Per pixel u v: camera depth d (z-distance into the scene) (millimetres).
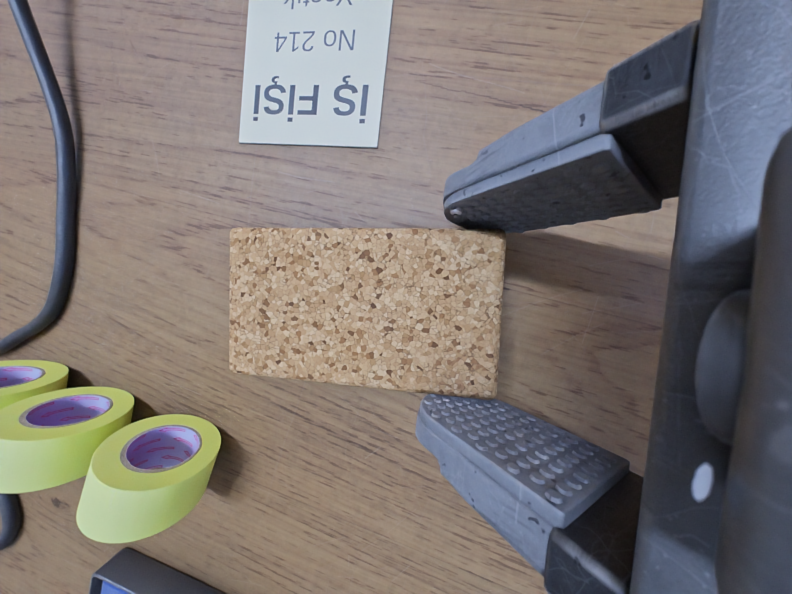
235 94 129
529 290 112
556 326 111
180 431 132
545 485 51
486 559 120
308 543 135
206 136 133
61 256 145
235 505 141
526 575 118
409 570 127
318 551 135
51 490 163
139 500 99
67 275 148
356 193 122
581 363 110
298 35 121
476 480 58
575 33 104
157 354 145
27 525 168
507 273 113
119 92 140
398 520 126
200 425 137
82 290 151
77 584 164
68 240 146
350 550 131
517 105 109
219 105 131
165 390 145
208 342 139
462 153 113
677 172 53
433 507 123
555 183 56
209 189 134
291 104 124
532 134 55
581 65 104
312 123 122
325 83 120
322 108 121
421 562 126
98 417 127
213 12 129
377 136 118
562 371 111
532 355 113
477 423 73
